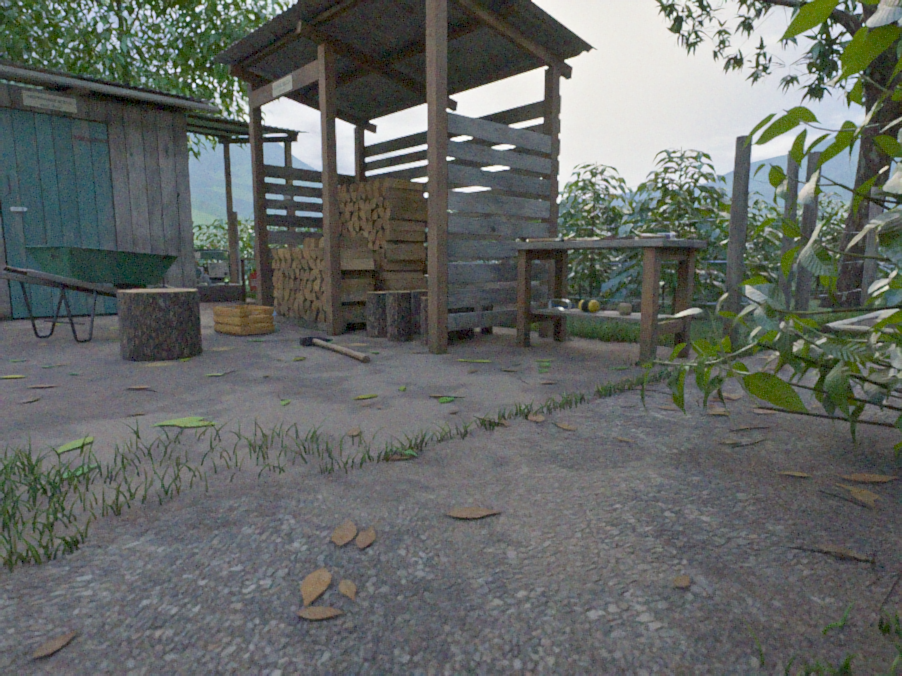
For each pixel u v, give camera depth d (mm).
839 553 1141
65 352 3670
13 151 5476
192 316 3483
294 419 2116
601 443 1830
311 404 2338
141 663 835
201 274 8168
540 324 4377
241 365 3215
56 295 5803
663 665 829
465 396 2479
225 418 2131
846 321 4897
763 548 1167
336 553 1140
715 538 1207
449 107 5117
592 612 951
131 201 6176
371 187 5094
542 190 4137
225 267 8368
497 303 3924
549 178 4197
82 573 1074
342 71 5023
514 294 4036
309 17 4185
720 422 2075
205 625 919
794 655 854
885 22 1676
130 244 6208
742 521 1287
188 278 6640
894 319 1888
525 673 811
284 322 5328
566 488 1466
